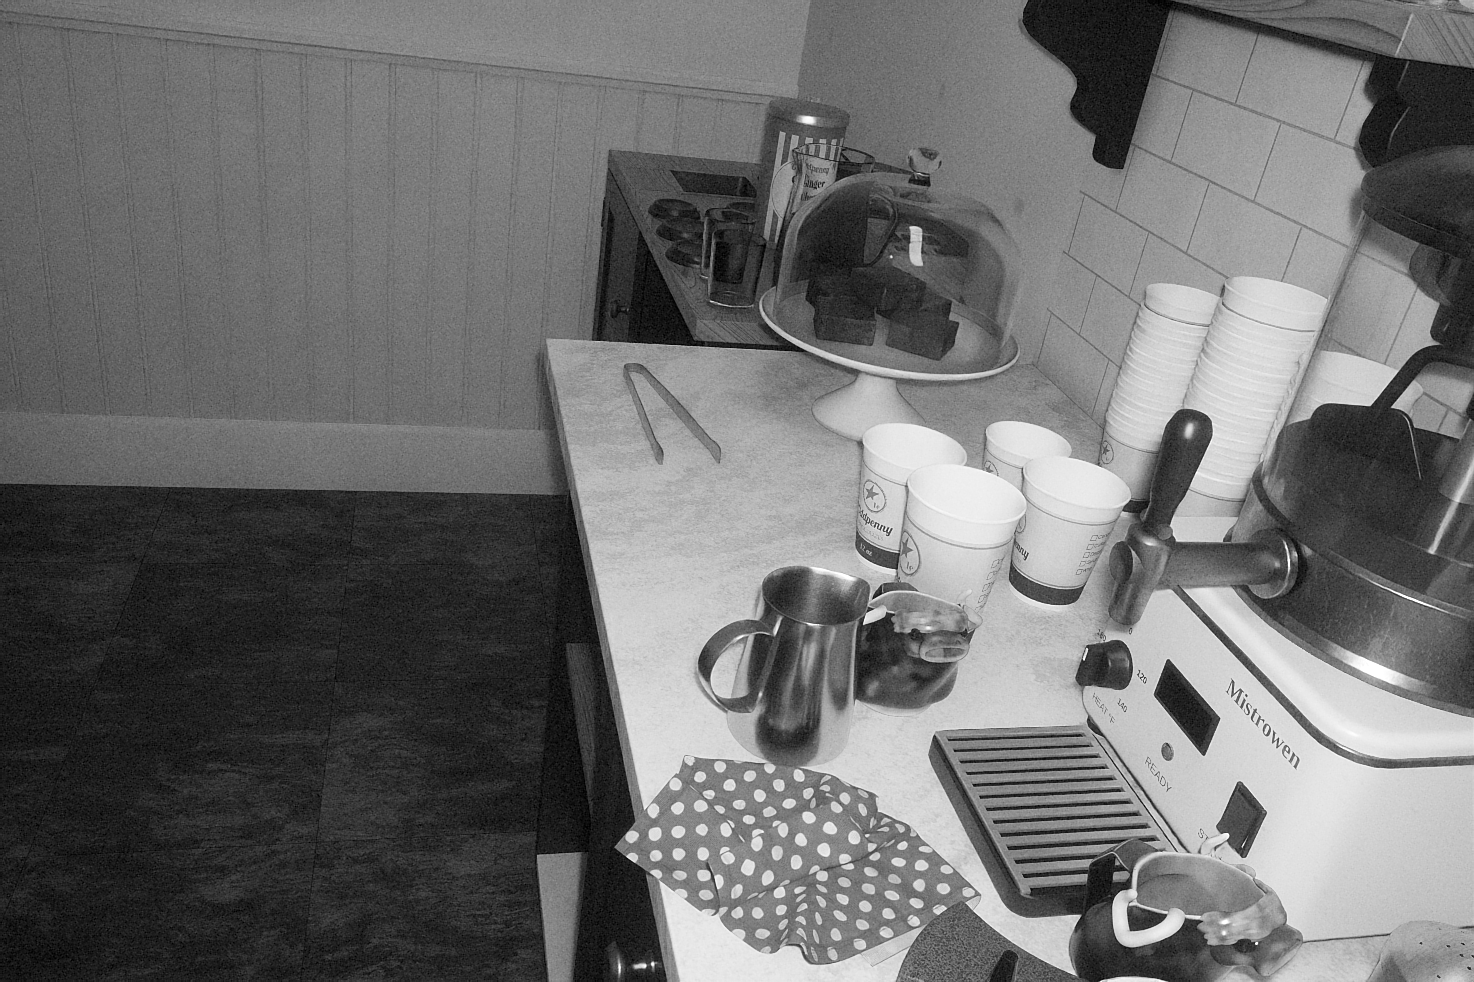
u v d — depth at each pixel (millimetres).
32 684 2088
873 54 2159
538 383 2816
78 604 2303
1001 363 1221
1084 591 1050
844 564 1032
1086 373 1427
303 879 1798
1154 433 1138
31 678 2101
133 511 2616
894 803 772
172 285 2525
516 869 1875
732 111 2601
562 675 1604
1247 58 1158
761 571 1002
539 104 2507
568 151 2567
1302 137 1083
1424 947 601
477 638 2389
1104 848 730
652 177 2143
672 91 2544
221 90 2364
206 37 2304
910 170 1918
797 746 780
